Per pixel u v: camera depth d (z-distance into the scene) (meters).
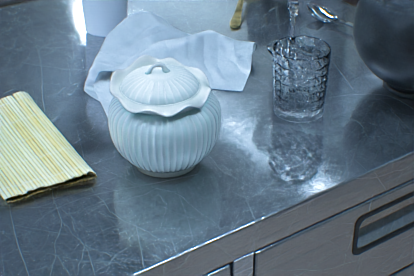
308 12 1.522
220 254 0.995
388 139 1.162
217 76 1.311
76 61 1.357
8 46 1.402
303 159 1.119
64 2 1.557
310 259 1.103
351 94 1.268
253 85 1.291
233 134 1.172
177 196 1.049
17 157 1.106
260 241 1.027
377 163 1.112
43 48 1.396
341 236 1.121
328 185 1.070
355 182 1.088
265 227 1.021
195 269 0.980
